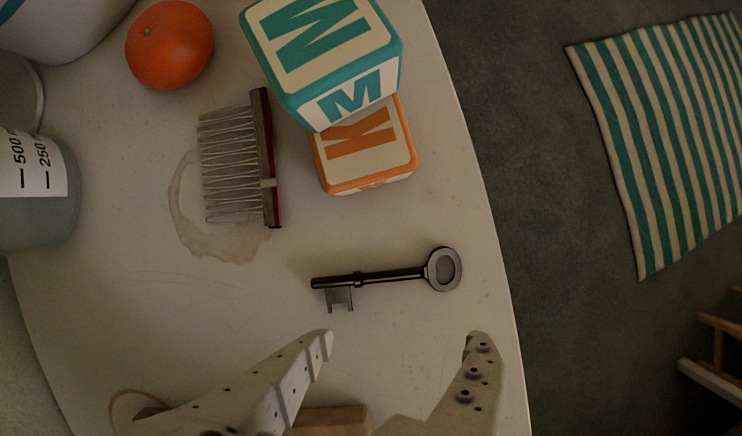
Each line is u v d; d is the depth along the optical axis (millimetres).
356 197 166
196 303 175
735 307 850
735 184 815
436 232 165
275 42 84
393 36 83
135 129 171
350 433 156
